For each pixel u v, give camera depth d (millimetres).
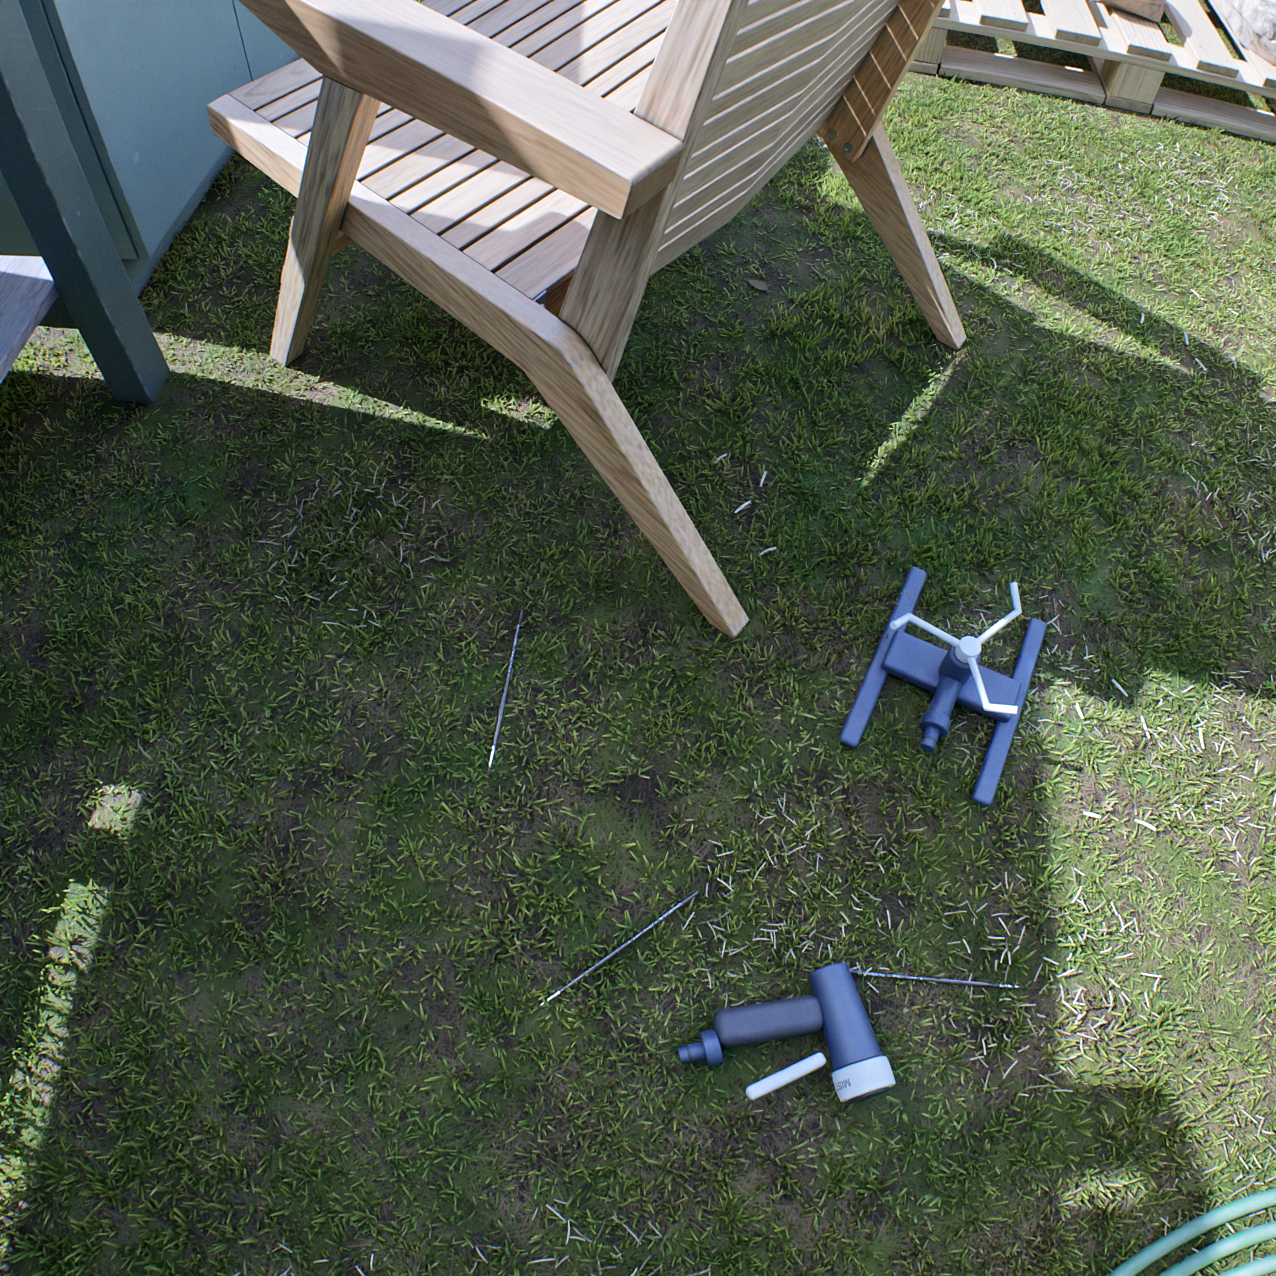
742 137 870
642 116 673
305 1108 749
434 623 1045
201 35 1259
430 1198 715
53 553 1055
